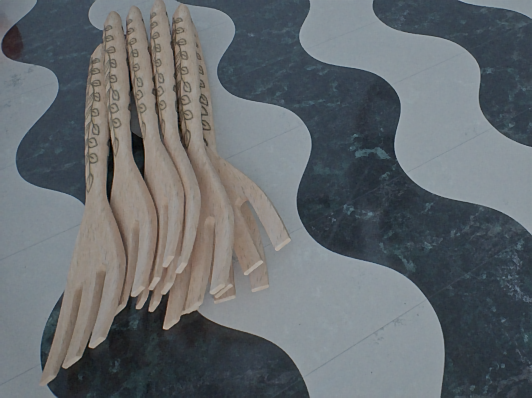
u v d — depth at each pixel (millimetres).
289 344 265
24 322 279
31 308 284
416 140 359
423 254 298
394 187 332
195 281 256
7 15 490
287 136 367
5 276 298
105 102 372
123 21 475
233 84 408
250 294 285
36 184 345
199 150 314
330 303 279
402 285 285
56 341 260
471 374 252
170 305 262
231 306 280
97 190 313
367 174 340
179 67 372
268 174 343
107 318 238
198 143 318
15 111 396
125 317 279
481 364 255
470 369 253
